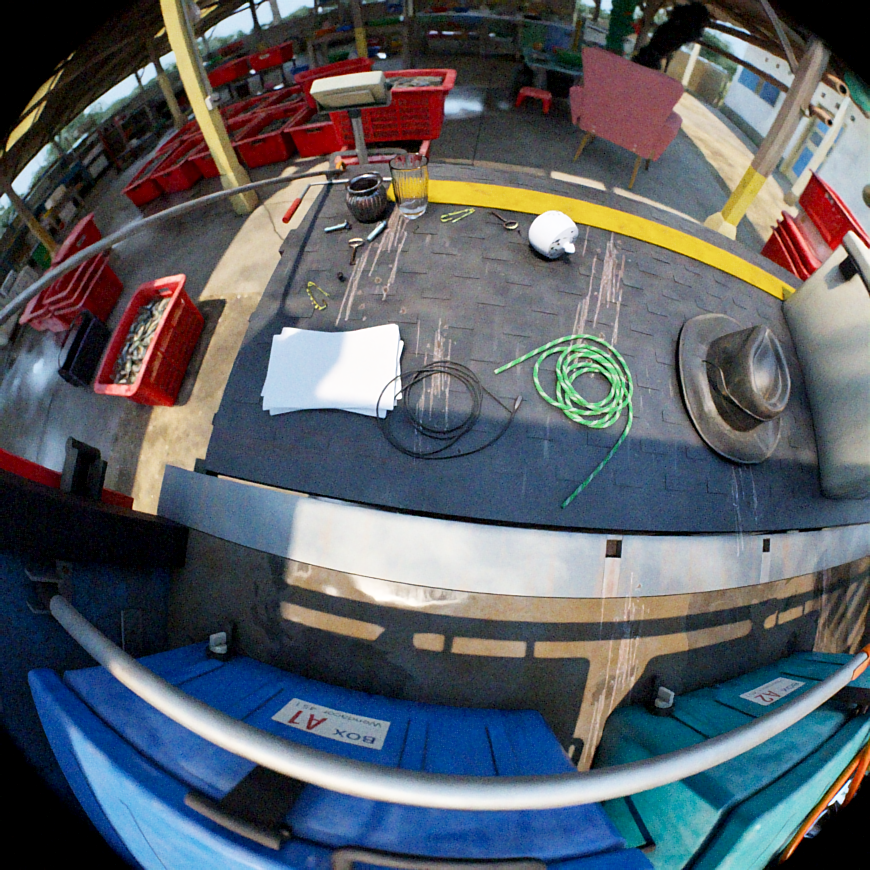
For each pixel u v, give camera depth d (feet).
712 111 11.568
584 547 1.628
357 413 1.819
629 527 1.657
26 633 0.369
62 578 0.690
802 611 1.412
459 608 1.540
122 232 0.763
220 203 6.032
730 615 1.471
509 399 1.857
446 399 1.852
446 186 2.397
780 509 1.661
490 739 1.034
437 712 1.278
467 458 1.760
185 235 5.728
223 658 1.222
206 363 4.639
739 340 1.693
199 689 0.874
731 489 1.711
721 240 2.532
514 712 1.321
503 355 1.935
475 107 7.423
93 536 0.876
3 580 0.334
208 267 5.306
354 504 4.066
